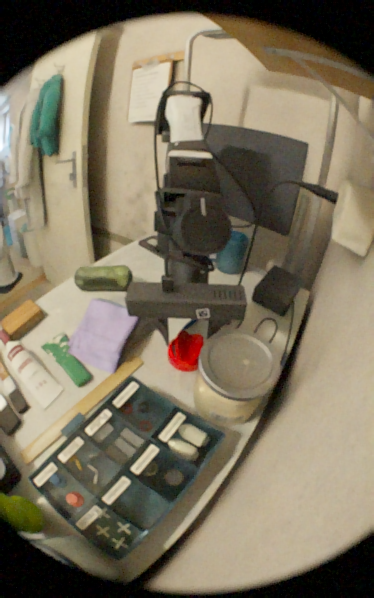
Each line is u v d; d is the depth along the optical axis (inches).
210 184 11.51
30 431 9.84
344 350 5.75
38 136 27.56
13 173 36.87
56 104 25.18
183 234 9.33
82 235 45.32
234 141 19.66
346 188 5.93
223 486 11.30
